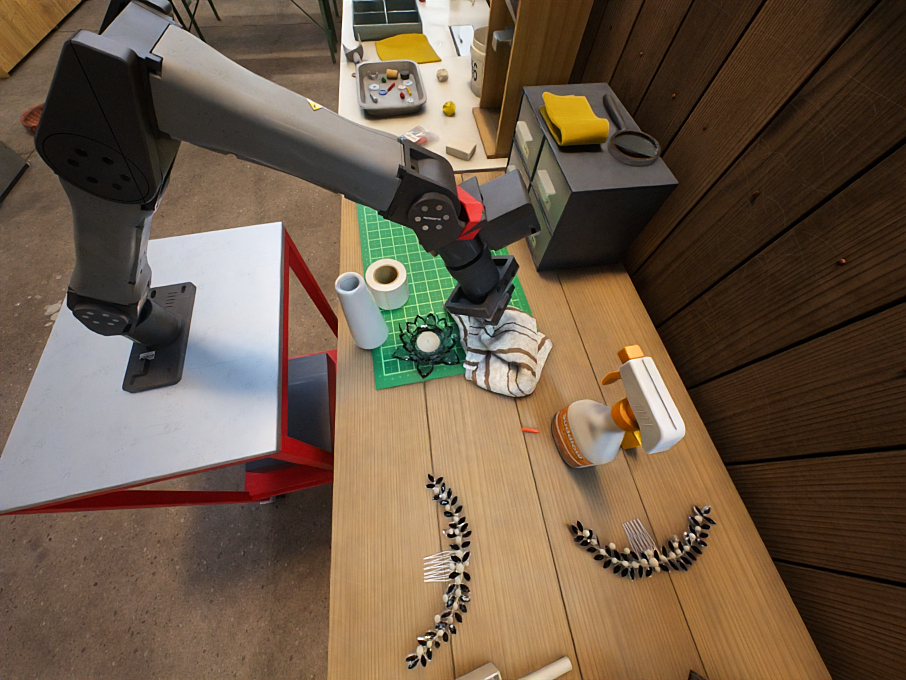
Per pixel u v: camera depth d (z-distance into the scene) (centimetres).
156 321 45.9
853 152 31.0
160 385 46.1
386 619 37.9
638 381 29.2
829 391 34.9
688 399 51.2
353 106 93.5
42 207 174.3
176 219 171.6
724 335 46.2
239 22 288.2
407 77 100.1
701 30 44.8
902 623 31.2
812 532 37.9
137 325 44.8
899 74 27.7
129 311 39.9
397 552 41.0
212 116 21.8
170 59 19.5
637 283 63.1
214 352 49.4
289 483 92.6
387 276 58.0
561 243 56.2
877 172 29.6
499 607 38.6
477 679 33.8
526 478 45.4
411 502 43.7
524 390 48.5
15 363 131.6
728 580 40.2
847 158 31.4
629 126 54.3
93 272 33.6
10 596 96.6
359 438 47.6
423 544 41.5
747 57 39.4
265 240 60.4
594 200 48.2
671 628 37.9
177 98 20.5
